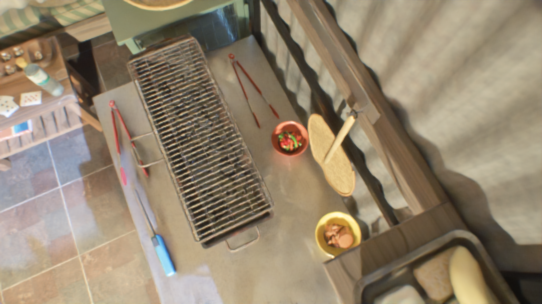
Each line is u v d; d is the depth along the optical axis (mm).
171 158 804
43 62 1472
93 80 1964
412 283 413
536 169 335
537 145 314
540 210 338
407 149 499
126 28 946
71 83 1493
